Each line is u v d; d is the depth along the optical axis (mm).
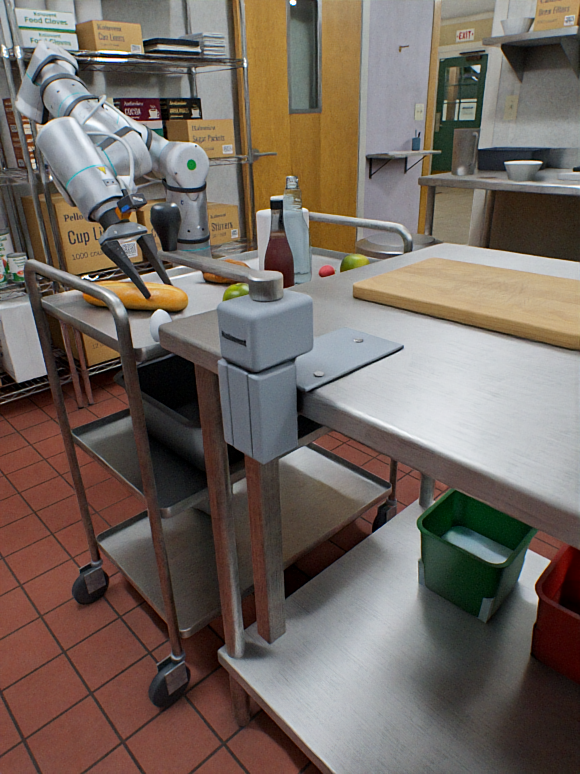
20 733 1184
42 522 1814
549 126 2783
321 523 1524
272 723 1188
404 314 811
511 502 445
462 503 1291
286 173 3366
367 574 1274
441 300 795
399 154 3867
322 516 1551
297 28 3272
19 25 2000
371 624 1148
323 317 810
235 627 1049
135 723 1196
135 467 1216
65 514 1848
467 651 1084
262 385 559
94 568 1488
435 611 1174
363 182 3864
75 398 2632
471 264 979
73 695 1259
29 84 1378
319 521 1532
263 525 665
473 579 1112
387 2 3699
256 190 3269
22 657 1354
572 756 902
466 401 560
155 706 1230
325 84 3337
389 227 1354
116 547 1462
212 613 1229
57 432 2345
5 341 2305
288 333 568
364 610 1181
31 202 2392
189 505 1080
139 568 1390
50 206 2174
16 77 2370
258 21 2939
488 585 1095
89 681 1290
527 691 1006
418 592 1222
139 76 2725
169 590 1119
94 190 1095
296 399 602
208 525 1531
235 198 3333
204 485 1148
